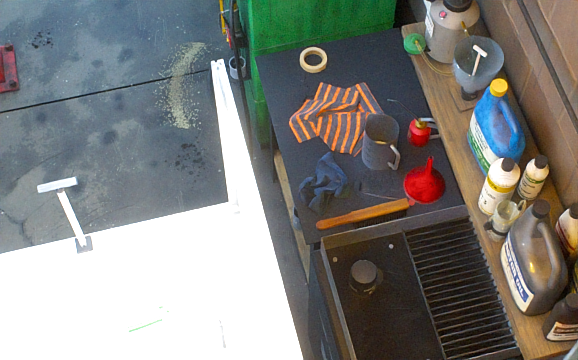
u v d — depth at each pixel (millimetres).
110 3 5058
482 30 3100
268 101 3707
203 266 3436
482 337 3153
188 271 3426
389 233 3328
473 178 2835
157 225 3514
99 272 3423
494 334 3159
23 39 4943
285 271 4320
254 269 3432
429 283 3246
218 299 3375
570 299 2406
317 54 3812
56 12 5029
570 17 2483
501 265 2700
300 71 3776
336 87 3732
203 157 4606
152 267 3433
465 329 3167
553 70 2500
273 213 4461
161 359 3269
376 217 3421
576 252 2585
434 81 3003
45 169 4572
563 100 2459
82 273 3421
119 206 4477
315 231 3439
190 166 4582
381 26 3927
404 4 4029
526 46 2816
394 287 3238
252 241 3199
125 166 4581
